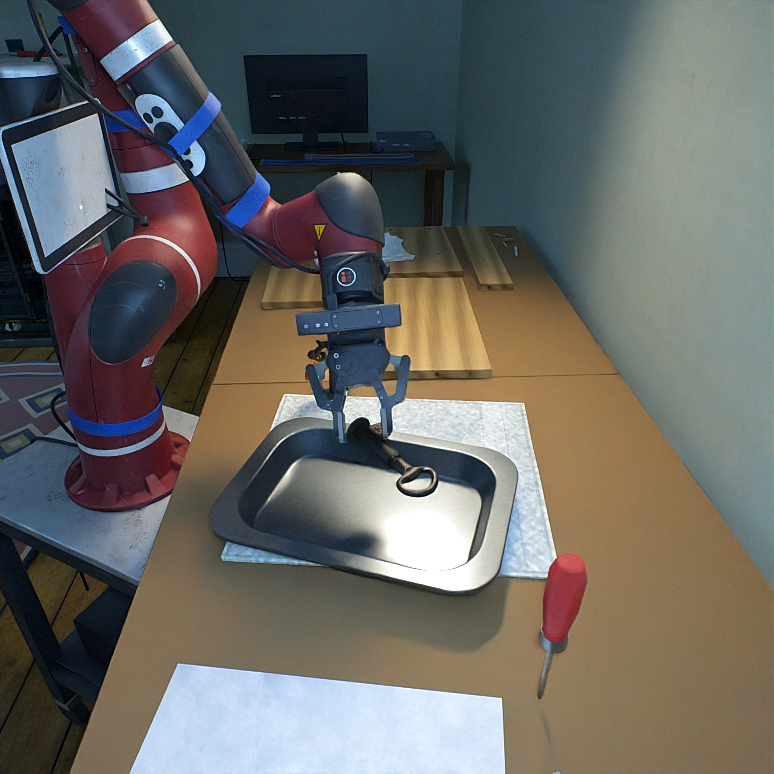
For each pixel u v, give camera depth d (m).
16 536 0.986
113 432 0.935
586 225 1.392
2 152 0.666
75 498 0.985
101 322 0.835
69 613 1.607
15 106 0.723
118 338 0.841
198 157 0.797
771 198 0.766
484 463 0.868
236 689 0.633
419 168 2.717
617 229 1.225
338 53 2.981
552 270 1.647
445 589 0.683
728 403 0.868
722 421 0.884
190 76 0.766
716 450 0.901
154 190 0.949
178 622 0.702
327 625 0.697
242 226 0.858
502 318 1.359
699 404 0.943
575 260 1.469
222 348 2.818
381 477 0.903
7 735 1.341
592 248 1.360
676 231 0.998
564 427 1.014
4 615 1.602
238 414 1.052
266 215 0.867
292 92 2.855
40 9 2.539
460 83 3.009
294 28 2.920
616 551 0.787
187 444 1.103
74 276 0.835
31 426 2.298
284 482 0.895
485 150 2.465
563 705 0.617
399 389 0.789
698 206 0.931
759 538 0.807
